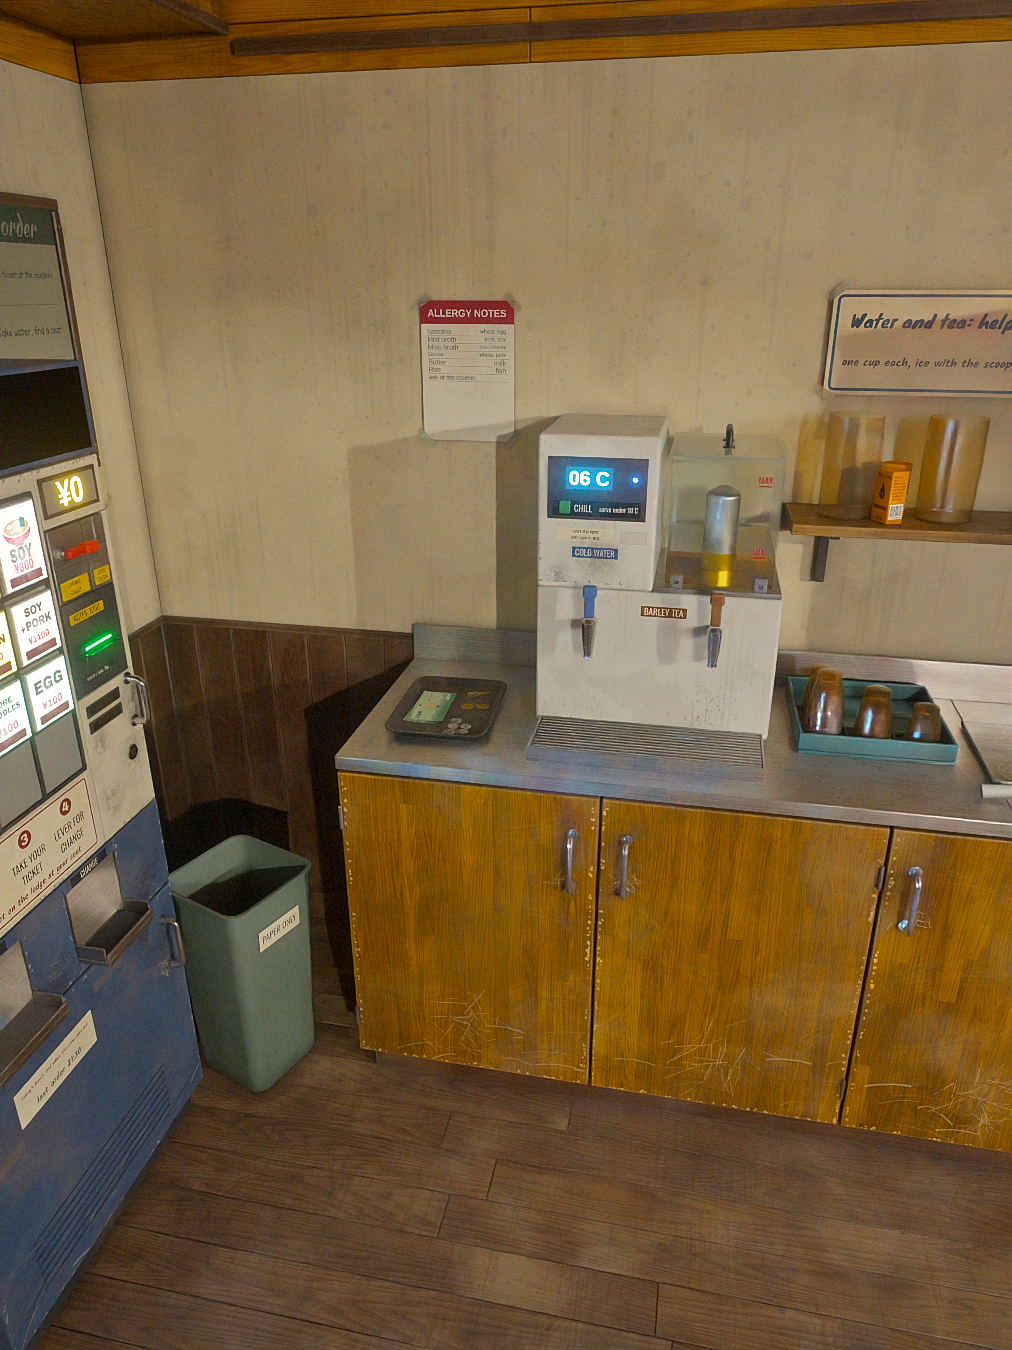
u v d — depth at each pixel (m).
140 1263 1.784
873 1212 1.880
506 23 1.797
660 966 1.895
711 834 1.756
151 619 2.426
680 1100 2.085
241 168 2.004
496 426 2.100
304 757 2.553
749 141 1.796
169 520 2.362
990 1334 1.662
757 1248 1.810
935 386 1.883
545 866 1.860
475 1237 1.832
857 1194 1.917
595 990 1.953
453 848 1.889
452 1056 2.107
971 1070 1.838
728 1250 1.807
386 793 1.871
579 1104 2.128
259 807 2.651
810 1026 1.877
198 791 2.673
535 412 2.074
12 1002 1.504
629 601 1.839
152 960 1.854
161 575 2.428
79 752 1.573
